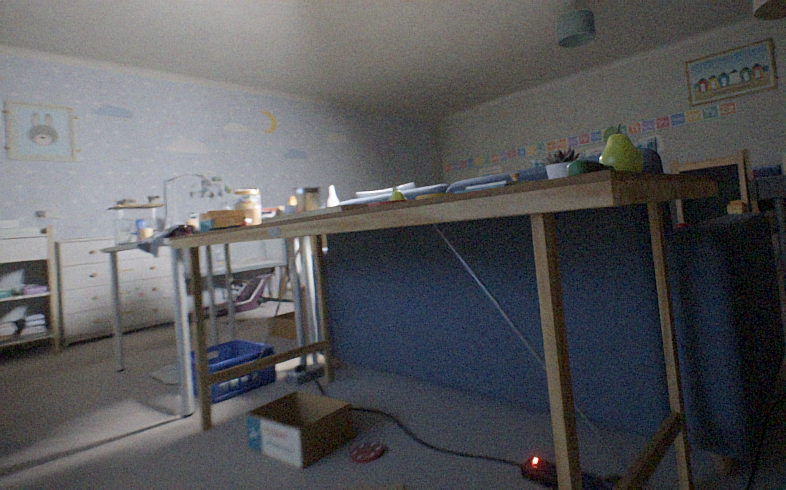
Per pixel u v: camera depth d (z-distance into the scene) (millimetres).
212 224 1592
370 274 1906
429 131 7285
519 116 6390
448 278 1596
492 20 3970
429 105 6611
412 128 6995
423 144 7147
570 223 1268
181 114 4519
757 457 1127
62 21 3291
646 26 4441
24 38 3485
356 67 4790
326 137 5788
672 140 5024
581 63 5376
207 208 4616
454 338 1587
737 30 4569
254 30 3723
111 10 3206
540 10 3865
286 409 1581
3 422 1920
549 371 634
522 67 5313
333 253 2095
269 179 5151
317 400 1553
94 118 3981
